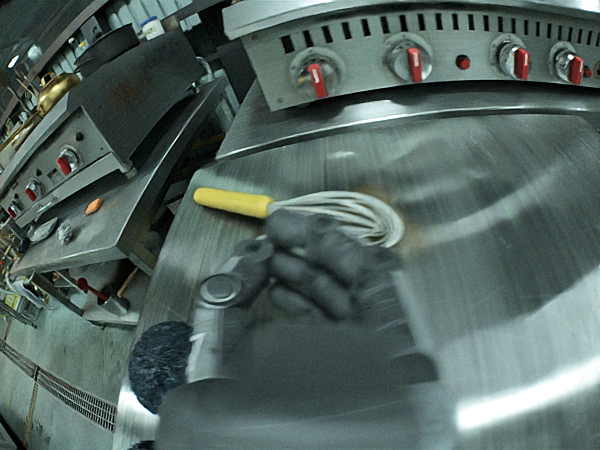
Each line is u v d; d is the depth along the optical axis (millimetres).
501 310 162
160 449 65
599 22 157
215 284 142
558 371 114
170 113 948
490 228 206
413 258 215
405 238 229
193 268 282
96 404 928
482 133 282
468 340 160
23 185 615
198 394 73
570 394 99
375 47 319
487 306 169
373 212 257
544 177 214
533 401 112
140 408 192
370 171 294
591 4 131
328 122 387
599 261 140
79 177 599
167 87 762
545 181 211
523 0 173
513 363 136
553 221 183
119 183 675
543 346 131
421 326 96
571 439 79
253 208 269
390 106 373
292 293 194
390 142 317
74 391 998
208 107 909
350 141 340
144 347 184
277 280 207
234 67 1209
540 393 113
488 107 315
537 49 248
